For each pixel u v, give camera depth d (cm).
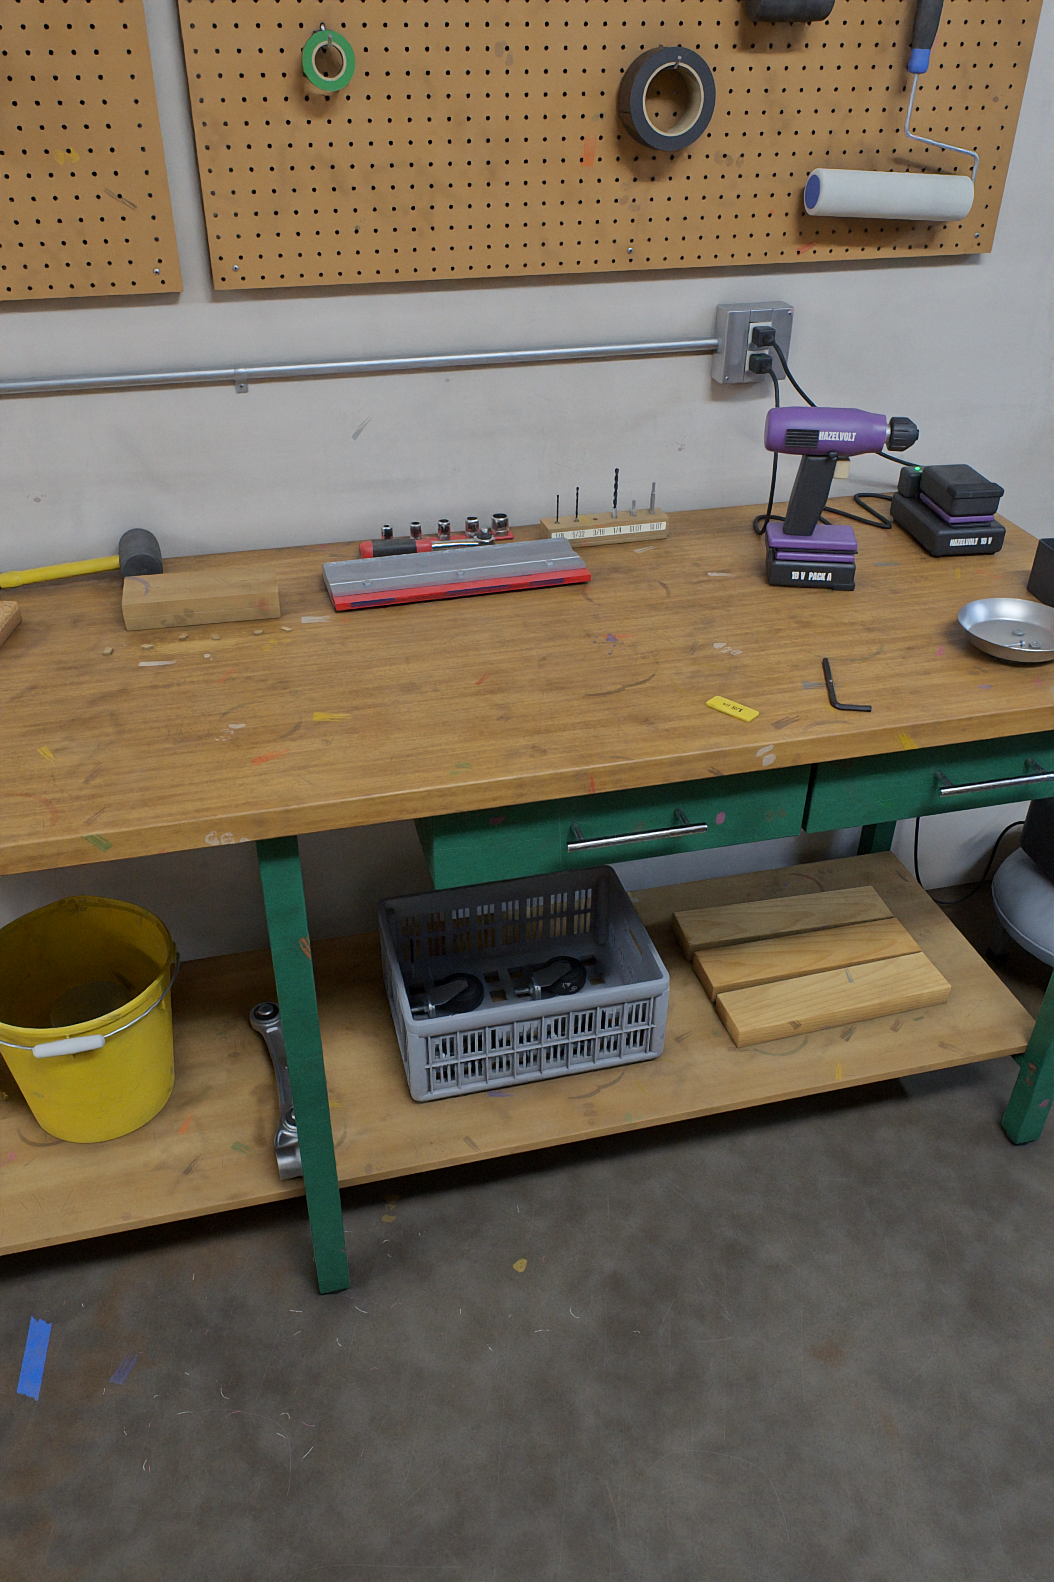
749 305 178.7
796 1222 190.2
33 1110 176.8
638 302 176.2
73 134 146.2
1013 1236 188.3
